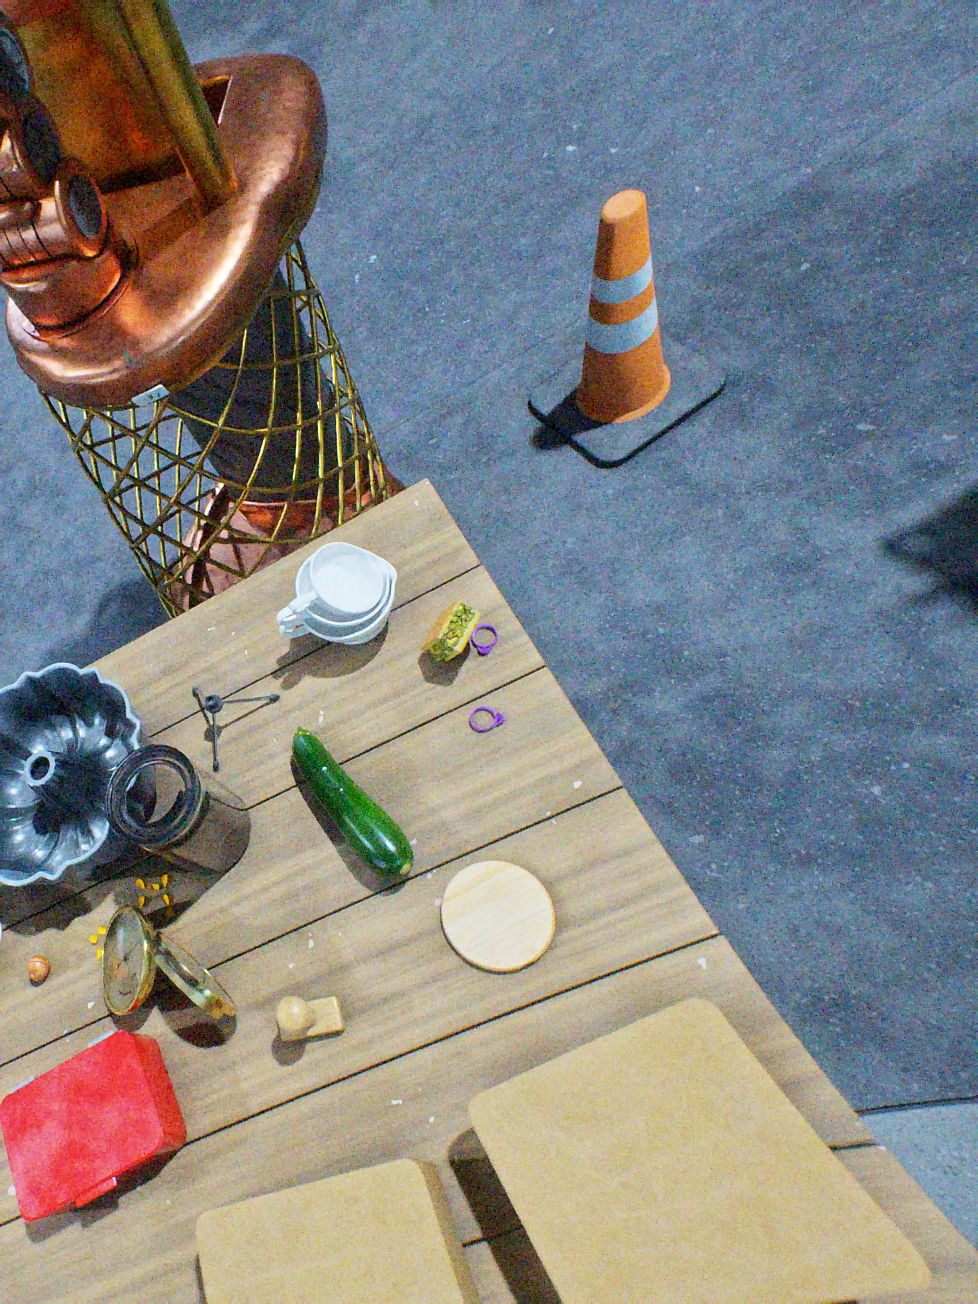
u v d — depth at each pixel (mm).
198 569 1888
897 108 1865
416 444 2022
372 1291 691
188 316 1049
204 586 1864
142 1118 840
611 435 1810
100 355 1083
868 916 1372
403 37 2558
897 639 1494
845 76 1936
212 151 1035
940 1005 1316
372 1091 823
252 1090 868
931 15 1914
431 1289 677
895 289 1724
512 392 1970
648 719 1591
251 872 953
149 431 1286
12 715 1104
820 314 1757
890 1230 606
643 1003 764
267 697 1015
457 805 890
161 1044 923
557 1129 679
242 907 942
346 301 2279
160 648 1121
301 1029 806
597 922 800
